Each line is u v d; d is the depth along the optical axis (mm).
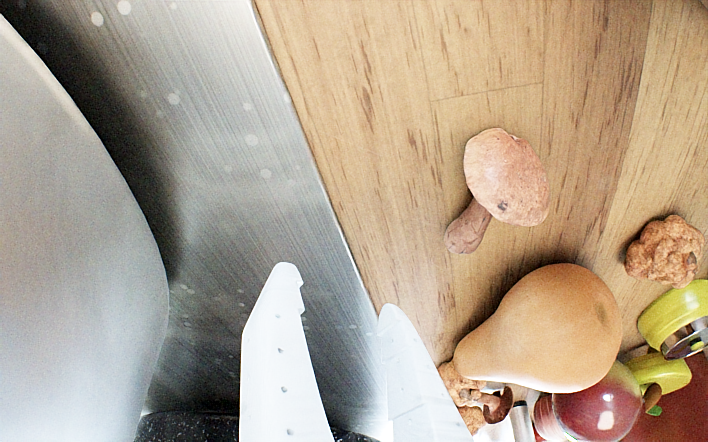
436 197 156
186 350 248
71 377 80
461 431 96
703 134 130
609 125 130
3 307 63
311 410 76
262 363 79
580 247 181
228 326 221
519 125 132
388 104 126
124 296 111
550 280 160
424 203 158
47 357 73
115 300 105
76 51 101
